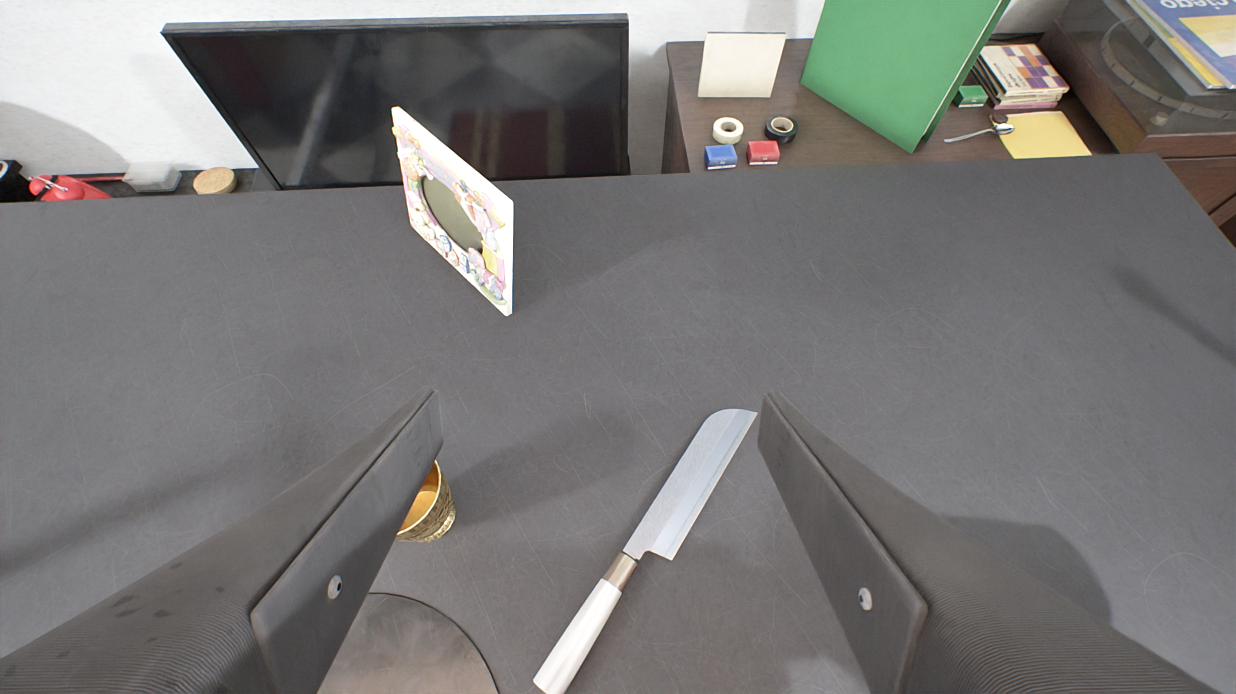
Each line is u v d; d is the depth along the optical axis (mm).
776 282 739
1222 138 943
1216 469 618
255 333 683
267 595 68
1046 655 61
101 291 710
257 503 578
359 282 725
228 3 1047
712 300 722
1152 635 532
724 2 1114
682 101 1064
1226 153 975
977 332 705
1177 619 539
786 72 1117
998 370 677
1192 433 639
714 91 1062
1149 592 551
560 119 1037
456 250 709
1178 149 958
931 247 775
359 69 923
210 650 61
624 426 630
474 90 972
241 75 917
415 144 628
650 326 699
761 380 663
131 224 768
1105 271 759
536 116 1027
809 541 107
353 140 1043
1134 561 566
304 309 702
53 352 664
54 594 531
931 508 589
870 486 95
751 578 551
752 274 745
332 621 83
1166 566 564
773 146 971
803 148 1003
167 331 682
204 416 626
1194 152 967
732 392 655
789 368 673
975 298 732
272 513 83
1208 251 782
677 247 766
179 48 868
